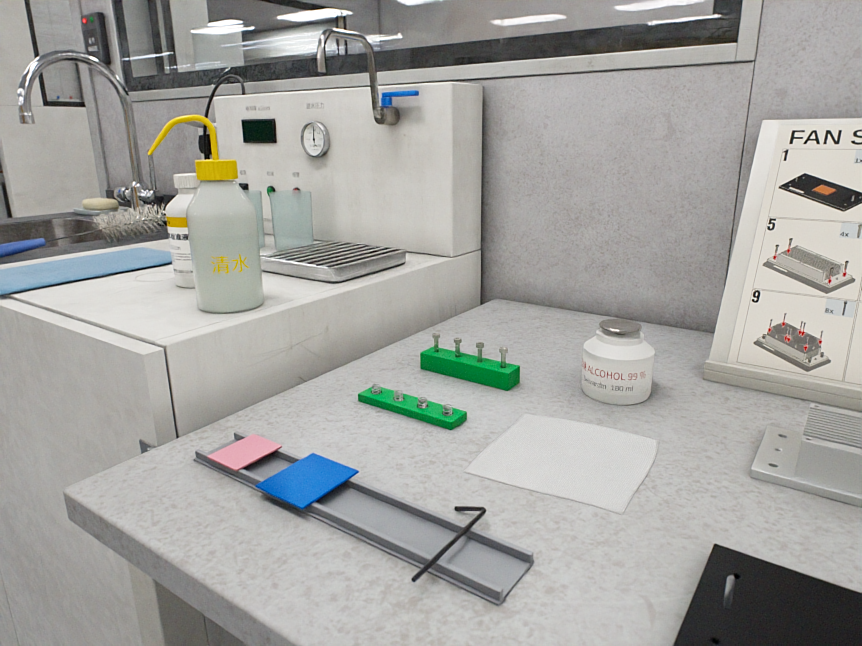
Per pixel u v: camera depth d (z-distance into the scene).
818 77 0.717
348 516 0.444
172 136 1.462
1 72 2.224
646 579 0.382
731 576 0.341
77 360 0.645
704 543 0.415
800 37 0.718
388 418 0.601
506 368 0.669
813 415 0.510
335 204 1.073
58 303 0.720
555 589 0.374
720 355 0.694
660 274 0.878
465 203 0.965
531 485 0.484
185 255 0.771
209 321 0.645
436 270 0.928
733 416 0.598
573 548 0.411
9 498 0.889
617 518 0.443
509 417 0.601
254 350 0.664
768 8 0.729
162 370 0.579
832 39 0.701
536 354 0.770
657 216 0.861
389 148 0.977
